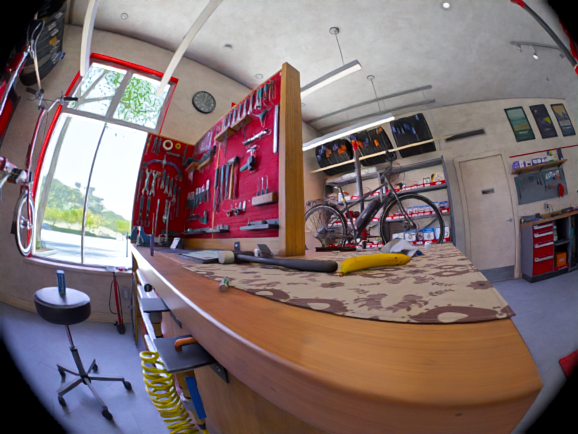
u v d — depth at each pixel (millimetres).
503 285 1685
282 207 922
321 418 54
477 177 2448
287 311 151
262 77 2850
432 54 1828
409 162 3366
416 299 142
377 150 3105
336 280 275
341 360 73
